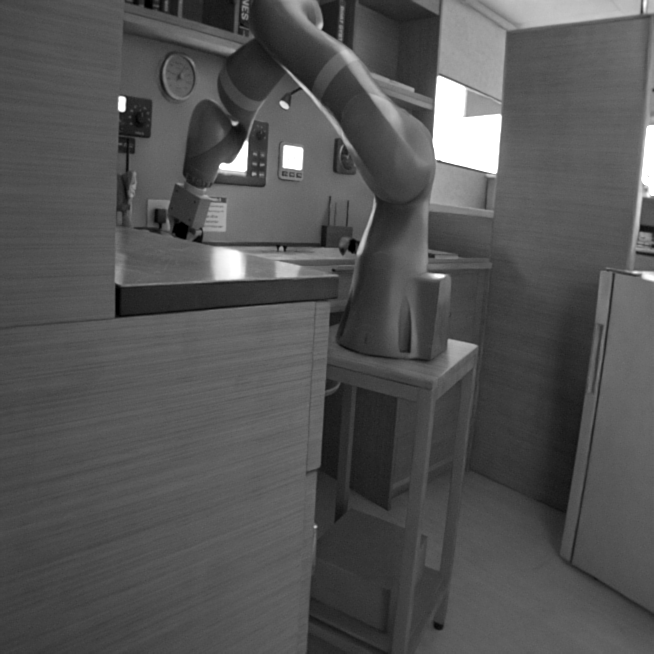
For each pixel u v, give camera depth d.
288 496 0.526
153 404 0.409
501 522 2.029
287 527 0.532
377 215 1.258
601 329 1.677
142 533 0.417
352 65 1.196
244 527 0.492
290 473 0.524
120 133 1.585
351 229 2.321
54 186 0.335
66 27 0.324
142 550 0.419
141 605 0.424
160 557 0.432
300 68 1.220
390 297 1.177
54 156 0.332
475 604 1.570
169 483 0.429
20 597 0.352
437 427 2.220
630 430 1.587
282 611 0.544
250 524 0.497
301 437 0.527
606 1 2.745
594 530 1.690
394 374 1.079
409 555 1.098
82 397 0.368
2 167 0.310
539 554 1.834
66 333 0.354
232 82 1.357
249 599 0.509
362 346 1.183
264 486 0.502
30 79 0.314
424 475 1.071
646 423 1.543
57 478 0.362
